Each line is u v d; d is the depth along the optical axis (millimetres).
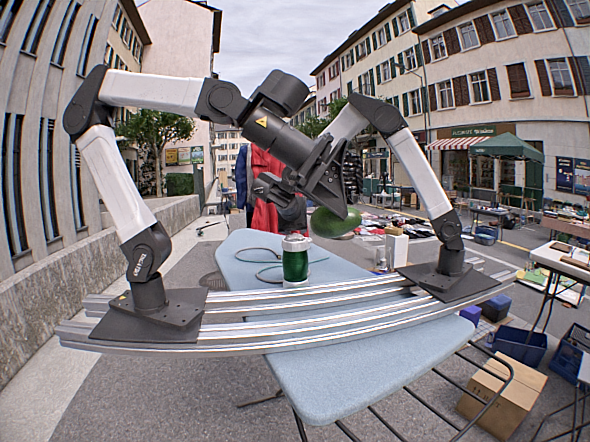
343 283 556
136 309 389
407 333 414
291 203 645
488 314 1680
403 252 2966
